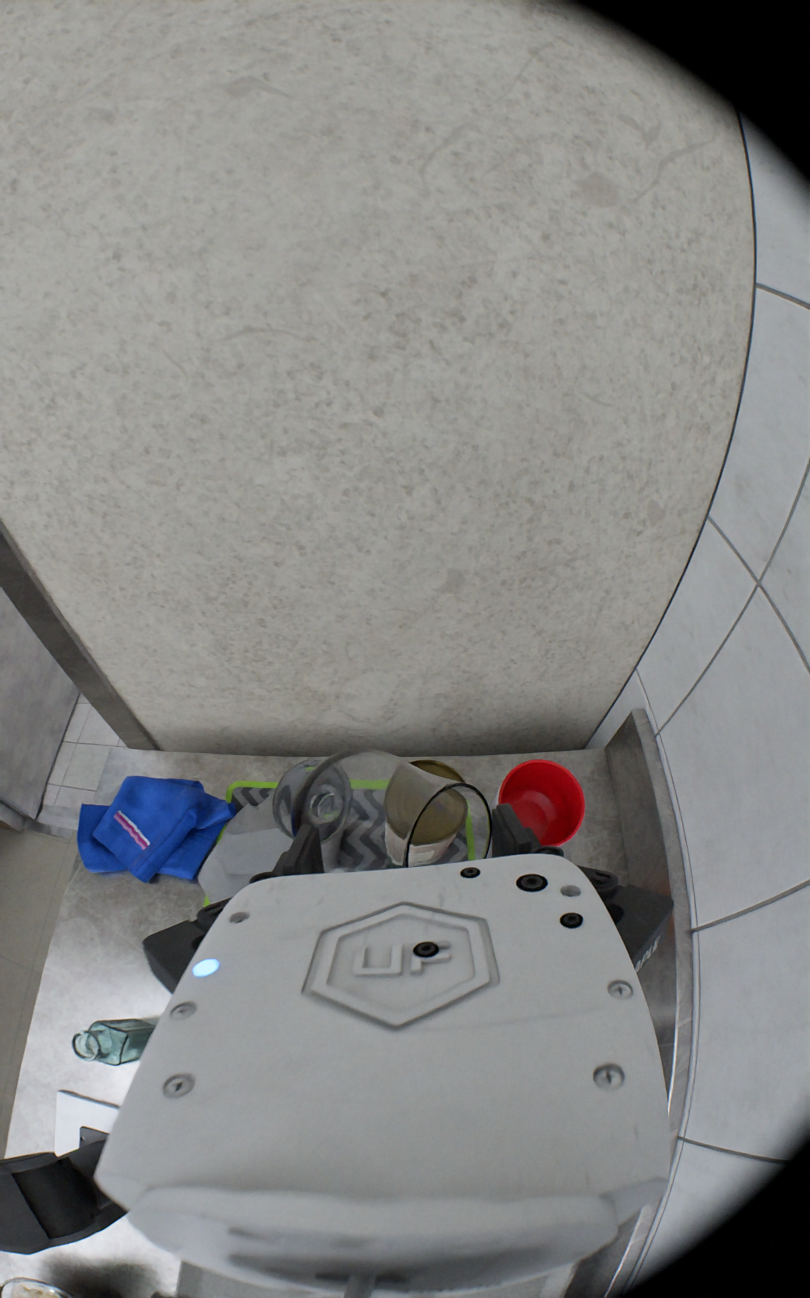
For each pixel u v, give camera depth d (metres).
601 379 0.188
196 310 0.215
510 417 0.230
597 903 0.071
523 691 0.437
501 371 0.209
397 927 0.086
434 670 0.435
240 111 0.108
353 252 0.174
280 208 0.158
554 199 0.111
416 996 0.063
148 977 0.375
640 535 0.262
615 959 0.052
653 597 0.302
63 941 0.413
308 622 0.413
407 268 0.175
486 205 0.130
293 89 0.094
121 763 0.557
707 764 0.234
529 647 0.385
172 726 0.611
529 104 0.065
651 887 0.265
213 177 0.145
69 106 0.097
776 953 0.098
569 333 0.174
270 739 0.595
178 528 0.352
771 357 0.096
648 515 0.247
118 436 0.292
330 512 0.319
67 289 0.204
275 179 0.144
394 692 0.474
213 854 0.438
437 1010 0.057
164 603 0.423
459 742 0.534
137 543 0.370
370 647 0.425
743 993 0.112
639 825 0.310
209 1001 0.072
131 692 0.559
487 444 0.250
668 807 0.277
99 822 0.488
